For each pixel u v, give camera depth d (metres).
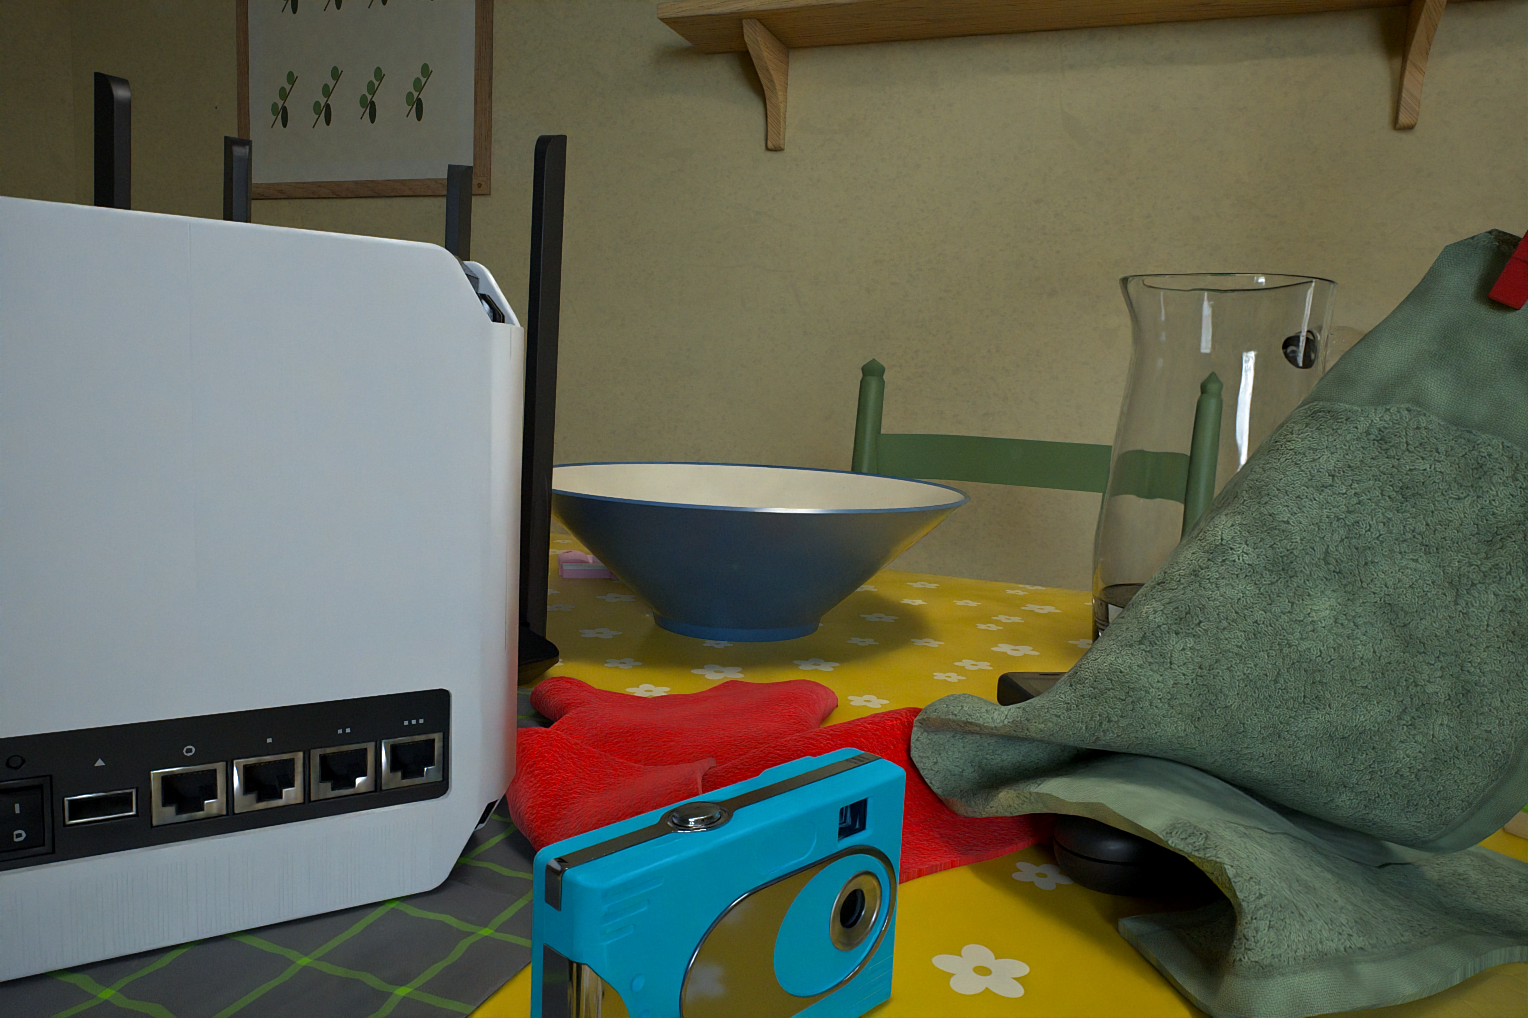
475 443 0.281
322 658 0.268
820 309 1.621
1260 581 0.291
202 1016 0.234
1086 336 1.487
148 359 0.239
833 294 1.611
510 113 1.779
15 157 2.038
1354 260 1.361
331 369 0.260
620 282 1.737
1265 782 0.315
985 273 1.527
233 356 0.248
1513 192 1.294
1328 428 0.293
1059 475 1.078
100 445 0.236
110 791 0.250
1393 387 0.286
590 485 0.696
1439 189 1.320
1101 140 1.454
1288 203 1.381
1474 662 0.285
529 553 0.526
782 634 0.602
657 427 1.739
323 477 0.262
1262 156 1.387
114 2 2.068
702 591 0.564
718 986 0.206
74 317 0.231
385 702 0.280
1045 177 1.485
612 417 1.767
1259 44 1.375
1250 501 0.299
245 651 0.258
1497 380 0.276
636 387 1.746
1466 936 0.271
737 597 0.565
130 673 0.245
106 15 2.079
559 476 0.677
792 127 1.608
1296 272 1.386
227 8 1.970
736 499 0.743
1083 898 0.310
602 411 1.773
